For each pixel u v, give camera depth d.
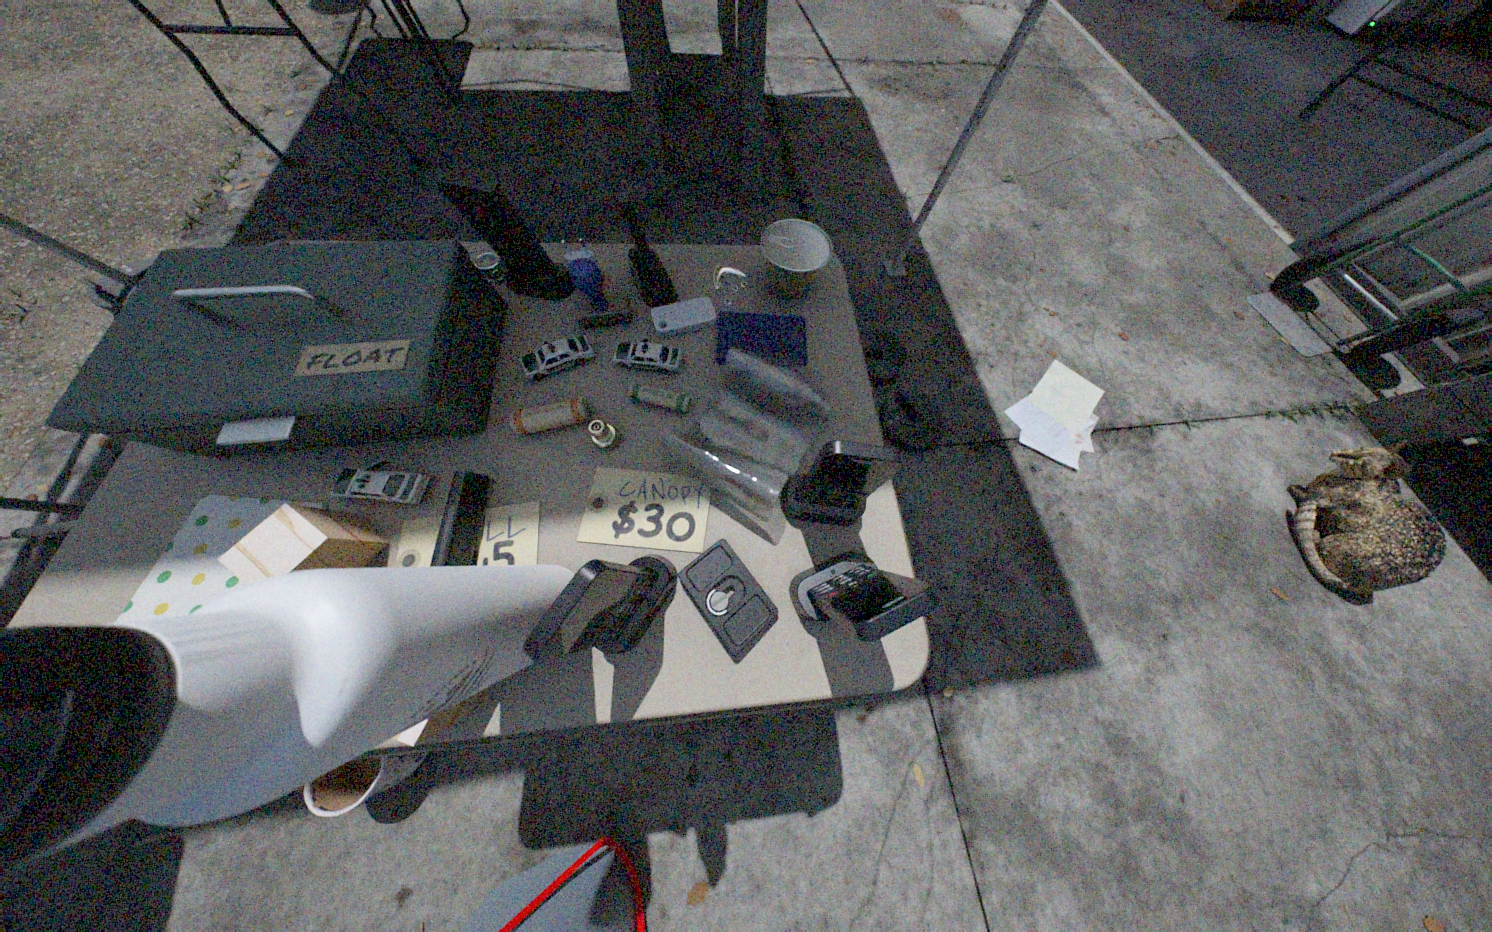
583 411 0.332
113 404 0.244
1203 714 0.923
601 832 0.756
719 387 0.377
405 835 0.733
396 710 0.124
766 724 0.849
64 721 0.066
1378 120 2.354
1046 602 1.004
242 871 0.697
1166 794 0.852
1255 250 1.709
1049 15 2.644
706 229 1.494
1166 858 0.805
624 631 0.264
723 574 0.294
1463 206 1.337
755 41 1.184
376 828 0.734
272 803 0.737
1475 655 1.033
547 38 2.001
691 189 1.586
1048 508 1.115
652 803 0.779
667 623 0.288
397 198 1.435
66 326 1.119
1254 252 1.702
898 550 0.324
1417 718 0.956
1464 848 0.852
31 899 0.665
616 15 2.164
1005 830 0.804
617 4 1.084
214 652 0.089
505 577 0.201
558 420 0.330
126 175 1.382
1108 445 1.221
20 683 0.064
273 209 1.365
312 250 0.308
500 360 0.371
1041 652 0.953
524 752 0.797
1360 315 1.565
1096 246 1.634
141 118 1.513
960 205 1.680
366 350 0.273
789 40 2.198
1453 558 1.149
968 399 1.254
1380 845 0.843
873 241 1.539
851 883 0.753
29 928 0.651
